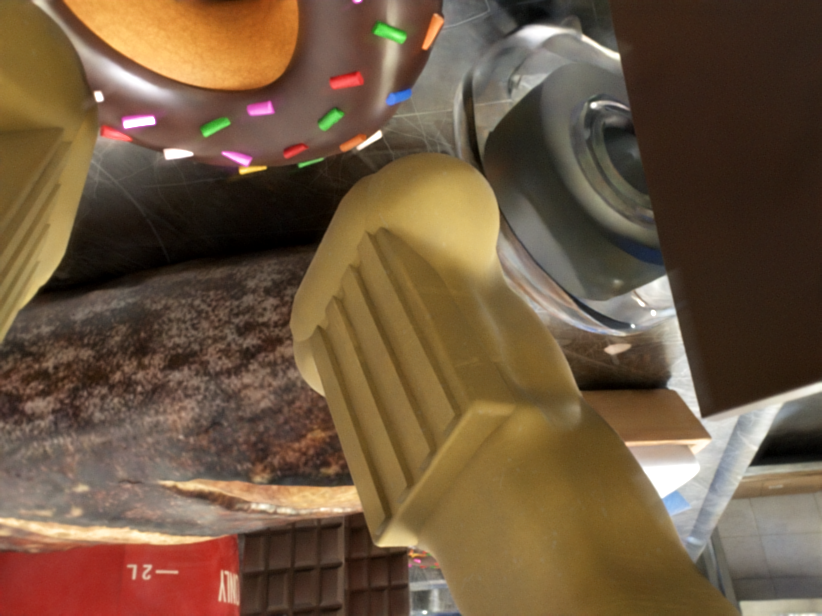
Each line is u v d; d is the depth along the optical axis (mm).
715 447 561
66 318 276
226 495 271
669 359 403
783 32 96
